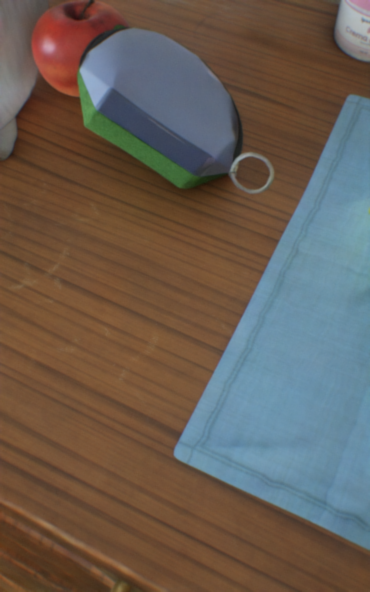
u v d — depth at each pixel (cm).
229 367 36.9
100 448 34.5
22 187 44.9
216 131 42.4
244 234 42.4
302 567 31.1
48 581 59.2
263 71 51.5
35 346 37.9
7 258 41.5
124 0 57.1
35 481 33.5
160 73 42.0
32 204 44.0
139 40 43.2
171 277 40.6
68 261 41.3
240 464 33.8
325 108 49.1
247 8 56.3
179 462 34.0
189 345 37.9
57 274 40.8
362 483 33.2
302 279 40.2
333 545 31.6
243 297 39.7
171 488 33.2
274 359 37.2
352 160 45.9
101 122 41.3
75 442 34.7
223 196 44.3
